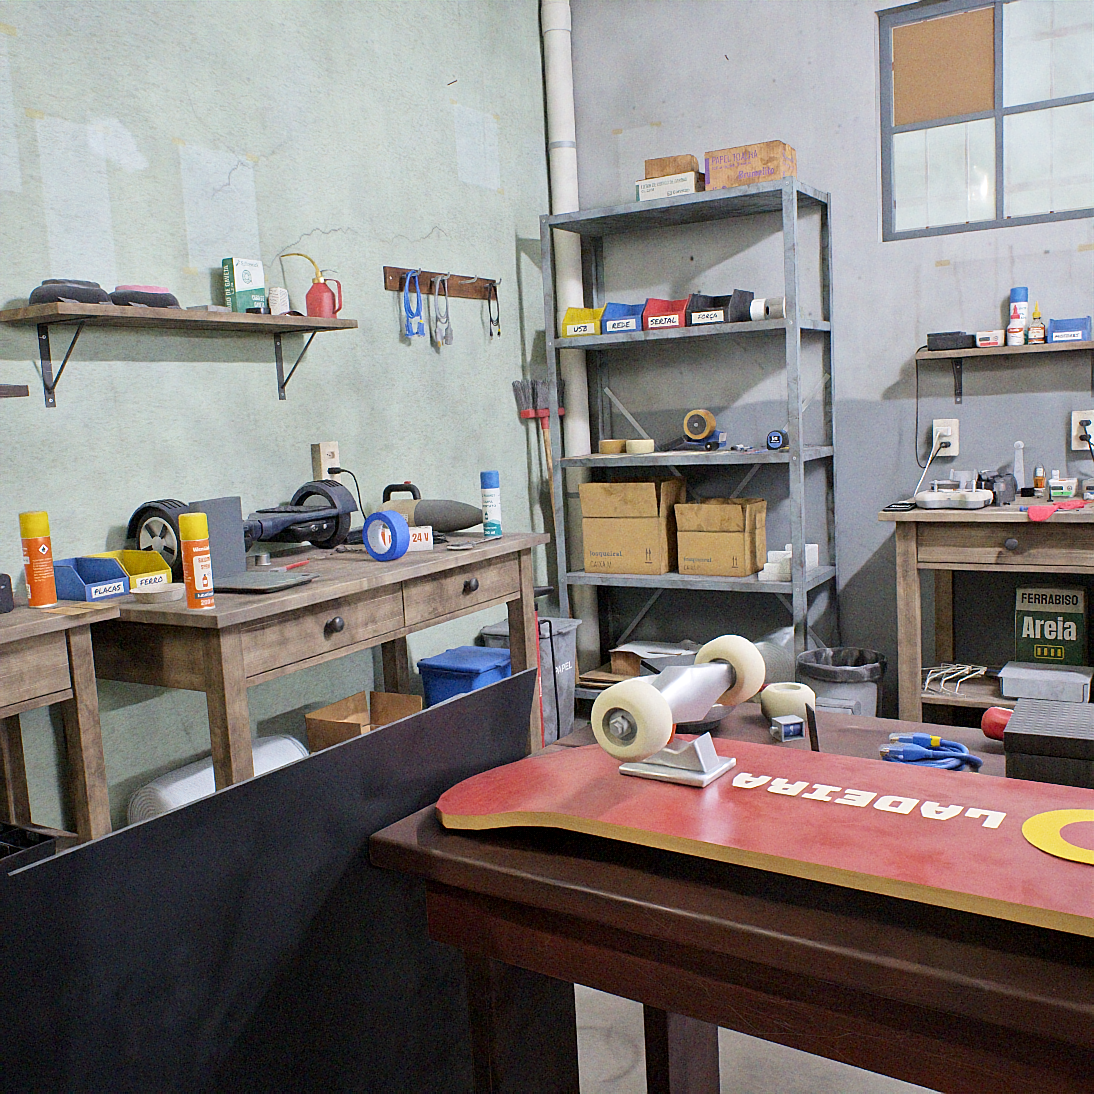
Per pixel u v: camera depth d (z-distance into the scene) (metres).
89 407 2.448
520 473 3.998
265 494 2.913
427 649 3.536
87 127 2.430
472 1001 0.873
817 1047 0.705
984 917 0.681
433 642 3.563
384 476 3.335
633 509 3.842
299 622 2.250
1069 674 3.073
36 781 2.352
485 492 2.951
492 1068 0.870
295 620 2.240
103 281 2.473
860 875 0.651
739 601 4.043
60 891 0.638
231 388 2.805
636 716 0.732
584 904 0.756
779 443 3.684
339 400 3.155
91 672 2.064
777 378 3.857
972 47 3.461
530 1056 0.905
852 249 3.667
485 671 3.278
